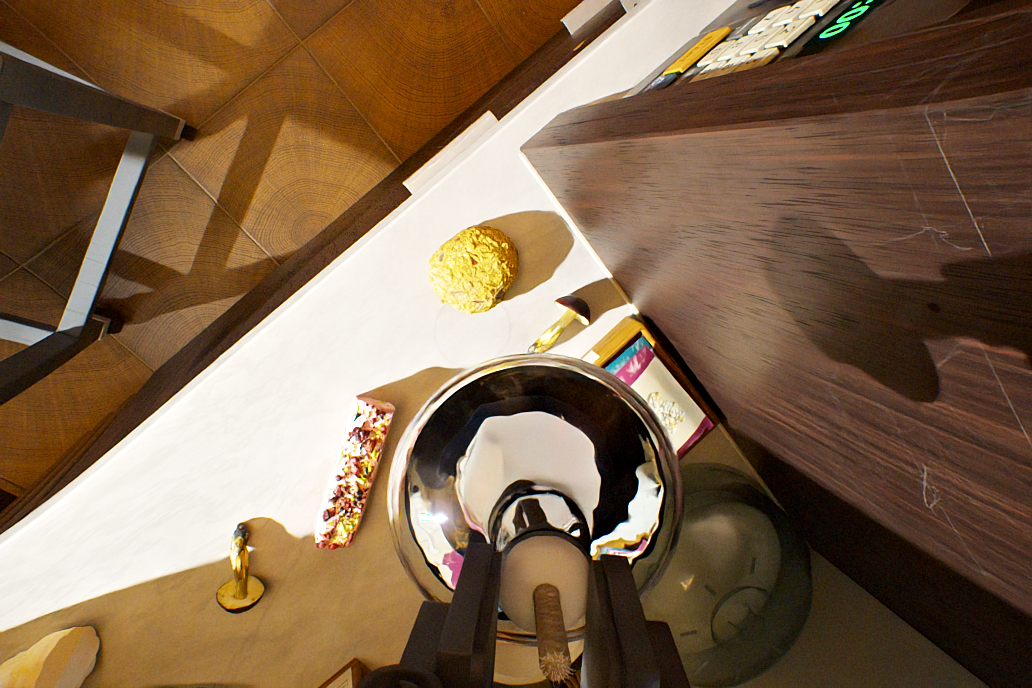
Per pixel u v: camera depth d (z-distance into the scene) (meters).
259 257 1.209
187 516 0.479
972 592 0.383
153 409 0.694
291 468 0.494
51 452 1.187
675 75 0.419
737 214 0.274
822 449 0.413
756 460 0.598
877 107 0.171
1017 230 0.161
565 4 1.259
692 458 0.611
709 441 0.612
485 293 0.477
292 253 1.225
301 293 0.480
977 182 0.159
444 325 0.502
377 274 0.476
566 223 0.511
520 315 0.519
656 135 0.283
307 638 0.536
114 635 0.486
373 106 1.201
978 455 0.256
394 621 0.557
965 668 0.534
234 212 1.176
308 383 0.481
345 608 0.540
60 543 0.457
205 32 1.090
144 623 0.490
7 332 0.941
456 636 0.092
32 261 1.101
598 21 0.839
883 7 0.283
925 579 0.436
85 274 0.950
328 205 1.222
